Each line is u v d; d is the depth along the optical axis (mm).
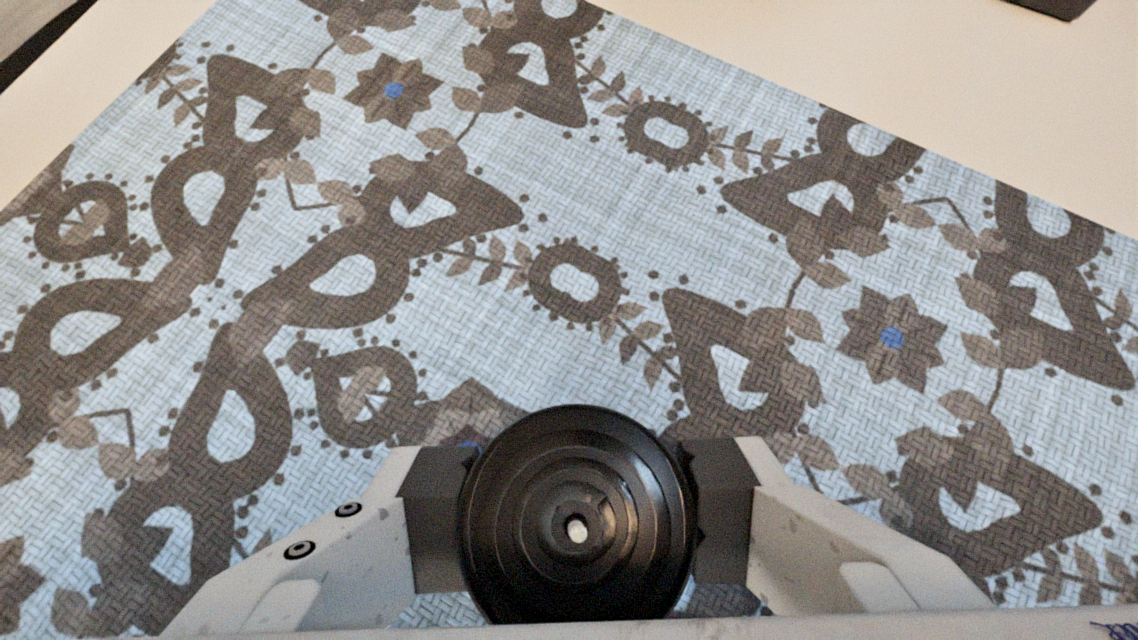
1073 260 140
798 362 132
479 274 139
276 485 122
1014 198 146
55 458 124
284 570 62
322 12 167
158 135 152
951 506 121
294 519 120
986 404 128
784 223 144
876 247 142
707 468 83
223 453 125
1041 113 157
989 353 132
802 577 72
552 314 135
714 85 158
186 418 127
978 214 145
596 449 76
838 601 60
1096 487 122
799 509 72
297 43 163
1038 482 123
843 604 59
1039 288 138
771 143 152
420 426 127
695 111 155
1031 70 162
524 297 137
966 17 169
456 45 163
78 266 139
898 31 167
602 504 73
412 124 154
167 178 148
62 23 305
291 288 138
